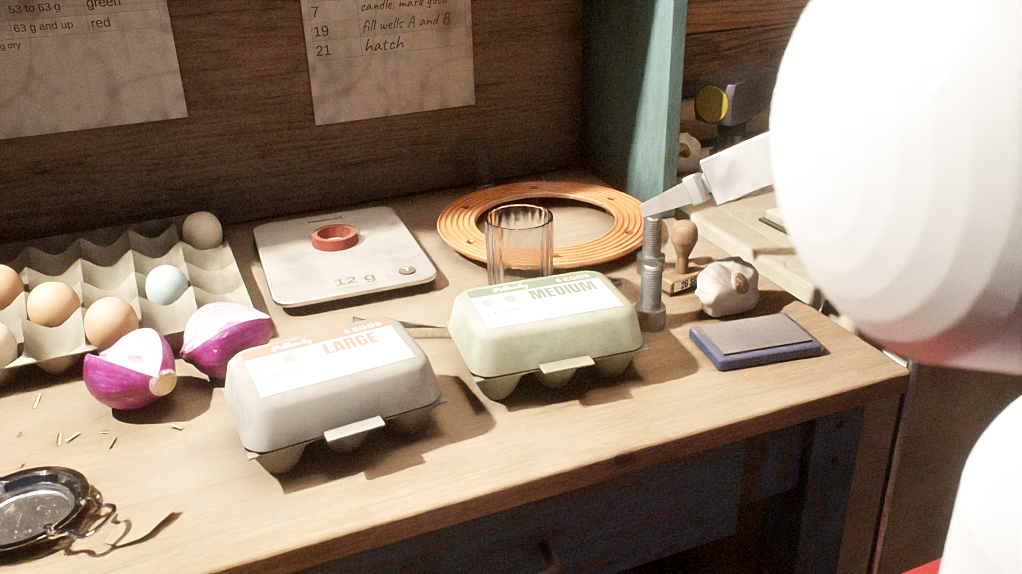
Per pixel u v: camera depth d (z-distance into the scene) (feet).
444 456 2.284
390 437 2.362
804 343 2.660
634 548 2.526
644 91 3.554
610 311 2.471
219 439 2.374
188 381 2.632
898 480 3.340
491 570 2.348
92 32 3.228
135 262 3.119
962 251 0.531
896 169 0.544
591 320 2.447
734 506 2.619
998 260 0.521
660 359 2.674
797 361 2.646
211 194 3.625
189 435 2.393
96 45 3.249
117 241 3.295
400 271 3.102
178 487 2.203
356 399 2.199
